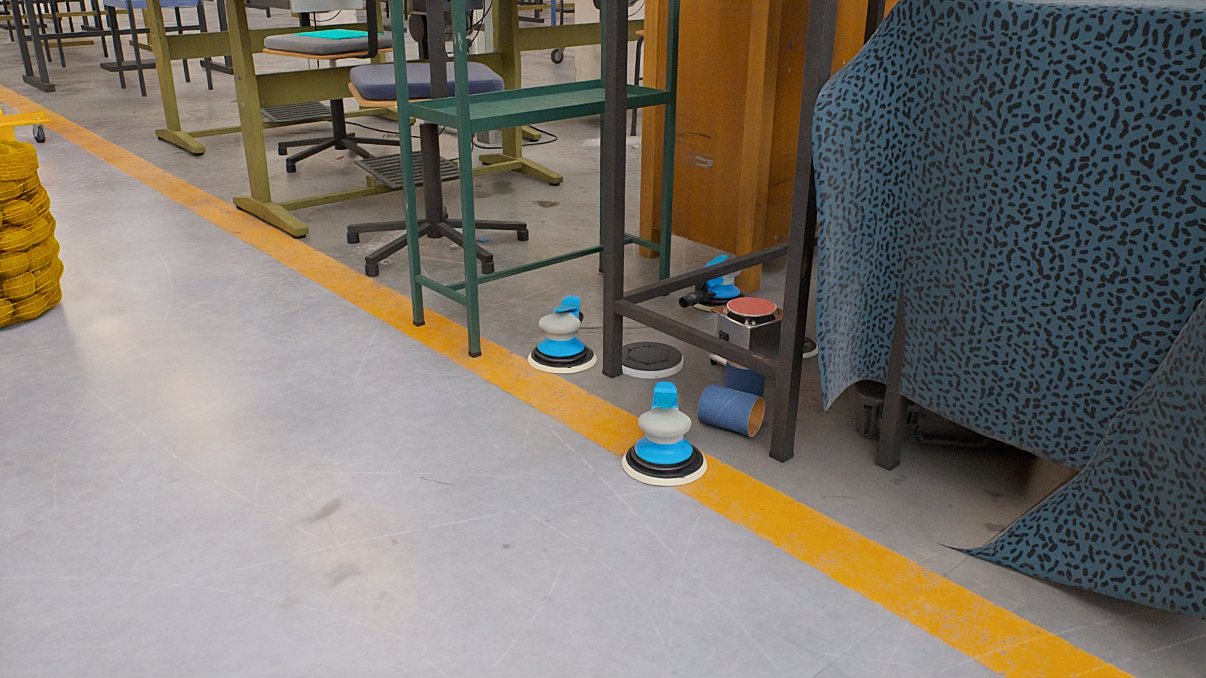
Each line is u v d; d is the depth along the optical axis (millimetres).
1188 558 1204
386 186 3198
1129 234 1229
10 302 2192
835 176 1449
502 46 3460
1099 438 1348
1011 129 1296
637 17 5404
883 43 1420
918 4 1368
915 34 1390
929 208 1455
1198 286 1188
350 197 3122
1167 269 1211
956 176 1390
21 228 2157
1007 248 1347
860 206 1500
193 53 3986
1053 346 1350
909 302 1543
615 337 1963
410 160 2088
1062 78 1234
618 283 1920
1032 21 1245
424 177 2668
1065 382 1357
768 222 2433
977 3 1296
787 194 2450
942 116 1391
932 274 1480
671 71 2213
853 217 1501
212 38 4018
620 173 1831
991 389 1445
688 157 2500
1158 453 1251
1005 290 1371
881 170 1487
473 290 2022
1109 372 1305
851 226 1504
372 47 3501
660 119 2541
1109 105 1203
